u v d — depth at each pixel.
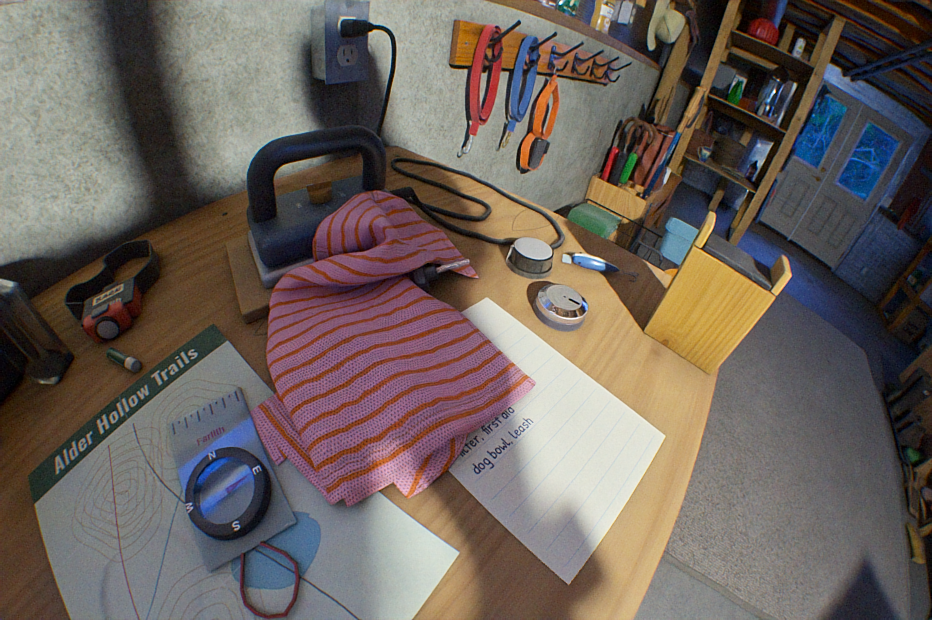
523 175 1.036
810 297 2.488
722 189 3.245
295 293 0.246
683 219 3.000
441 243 0.334
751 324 0.233
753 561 0.870
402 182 0.458
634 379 0.264
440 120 0.637
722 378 1.514
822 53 1.452
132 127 0.228
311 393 0.191
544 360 0.263
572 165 1.300
